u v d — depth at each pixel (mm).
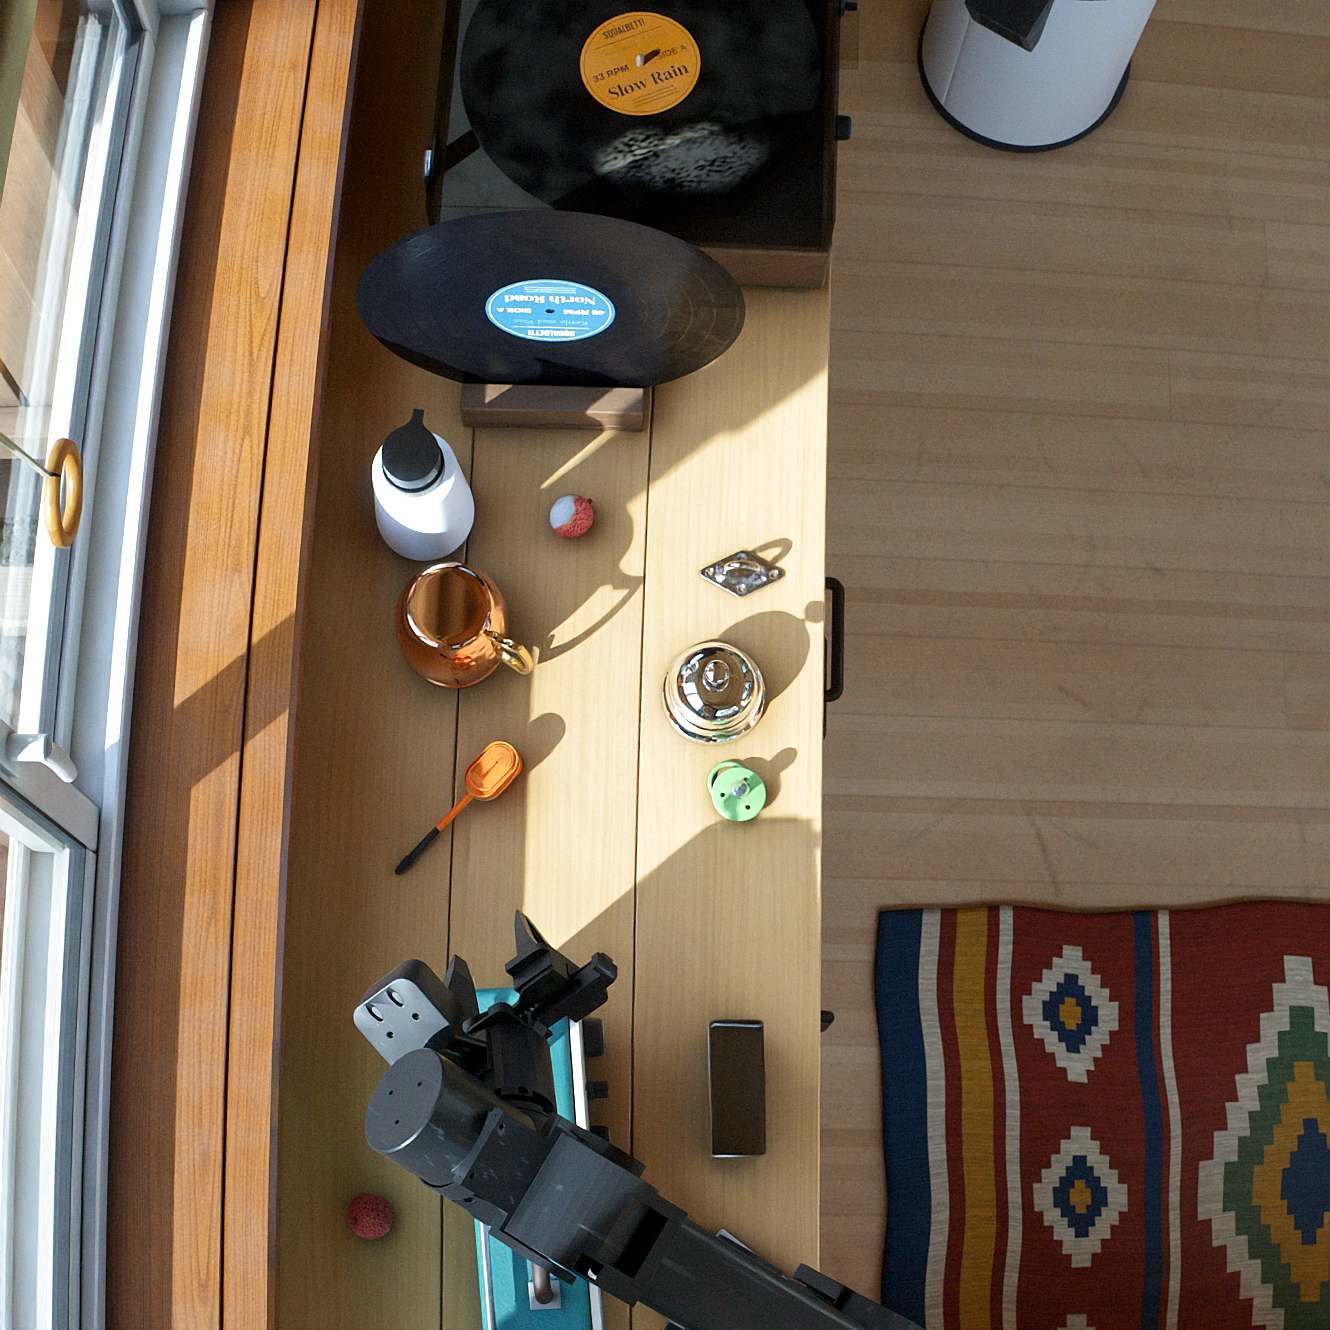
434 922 1767
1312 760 2741
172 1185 1556
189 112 1679
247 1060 1581
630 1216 1166
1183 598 2757
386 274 1640
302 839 1764
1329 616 2780
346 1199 1717
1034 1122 2607
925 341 2774
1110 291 2822
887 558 2714
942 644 2703
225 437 1664
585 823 1799
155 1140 1560
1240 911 2684
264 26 1732
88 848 1551
